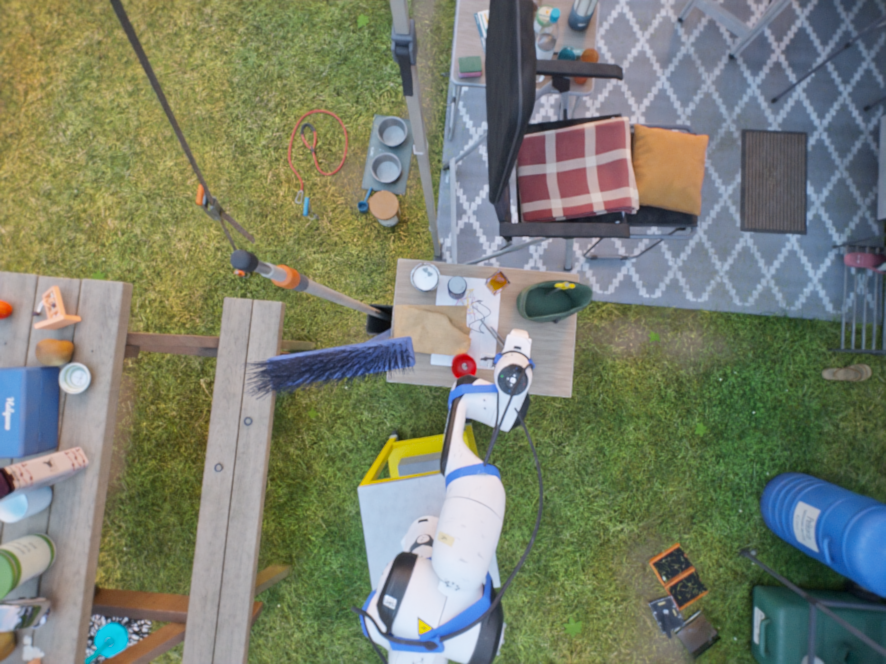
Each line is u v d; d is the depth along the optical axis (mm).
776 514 1685
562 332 1085
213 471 1359
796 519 1590
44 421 1031
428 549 962
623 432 1802
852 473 1793
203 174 1862
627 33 1895
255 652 1743
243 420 1368
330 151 1868
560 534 1765
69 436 1070
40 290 1090
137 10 1903
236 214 1852
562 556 1769
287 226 1850
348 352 548
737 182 1858
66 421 1072
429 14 1902
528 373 714
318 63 1884
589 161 1349
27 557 983
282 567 1744
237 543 1347
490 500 569
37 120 1875
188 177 1861
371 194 1858
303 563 1753
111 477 1788
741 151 1865
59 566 1052
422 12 1899
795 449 1799
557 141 1362
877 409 1808
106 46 1894
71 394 1076
